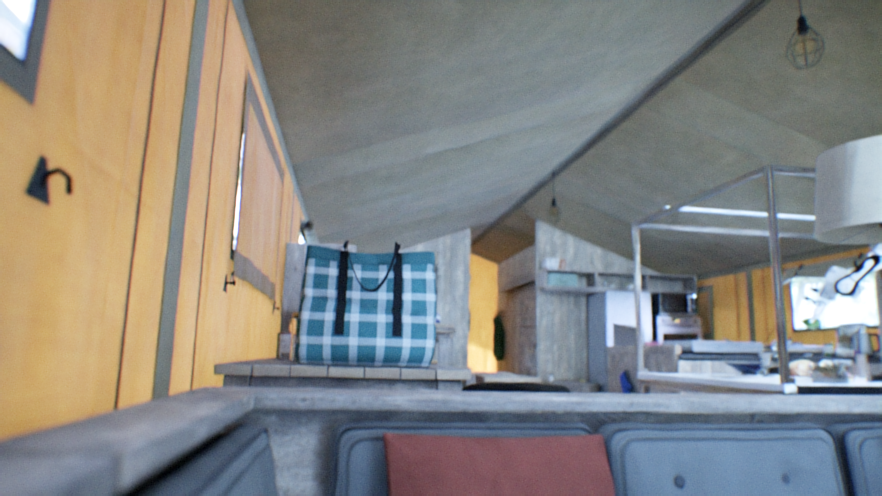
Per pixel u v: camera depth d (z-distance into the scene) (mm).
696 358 4411
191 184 1435
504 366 10462
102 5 891
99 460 415
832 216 1697
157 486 552
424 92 3067
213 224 1685
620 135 5135
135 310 1101
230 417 863
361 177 4317
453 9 2324
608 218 7107
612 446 1140
